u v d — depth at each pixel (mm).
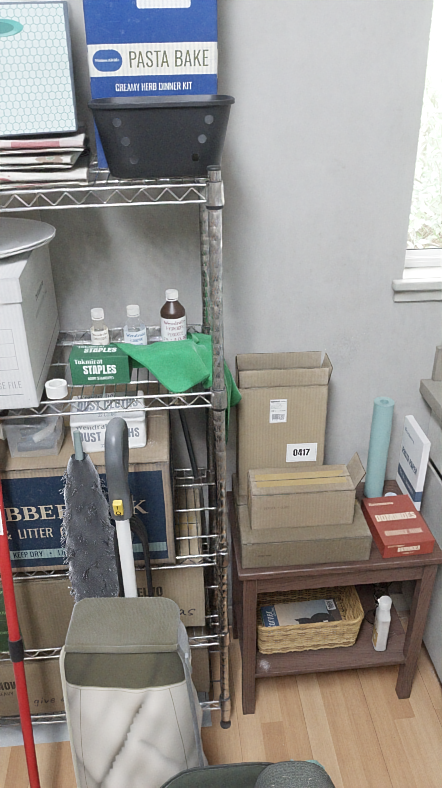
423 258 1724
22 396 1259
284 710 1918
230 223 1544
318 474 1642
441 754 1786
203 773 1078
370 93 1429
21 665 1369
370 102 1438
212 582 2027
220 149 1159
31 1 1004
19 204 1461
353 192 1534
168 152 1135
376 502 1779
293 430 1656
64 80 1071
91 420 1366
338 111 1442
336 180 1516
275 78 1397
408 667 1869
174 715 1191
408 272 1693
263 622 1972
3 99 1058
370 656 1872
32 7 1006
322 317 1685
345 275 1634
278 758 1788
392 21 1361
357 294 1662
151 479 1387
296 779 1011
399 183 1533
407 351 1756
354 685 1988
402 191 1543
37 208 1110
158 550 1487
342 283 1644
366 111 1447
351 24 1358
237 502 1724
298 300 1655
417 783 1716
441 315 1713
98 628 1157
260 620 1987
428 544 1650
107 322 1637
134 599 1216
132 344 1373
